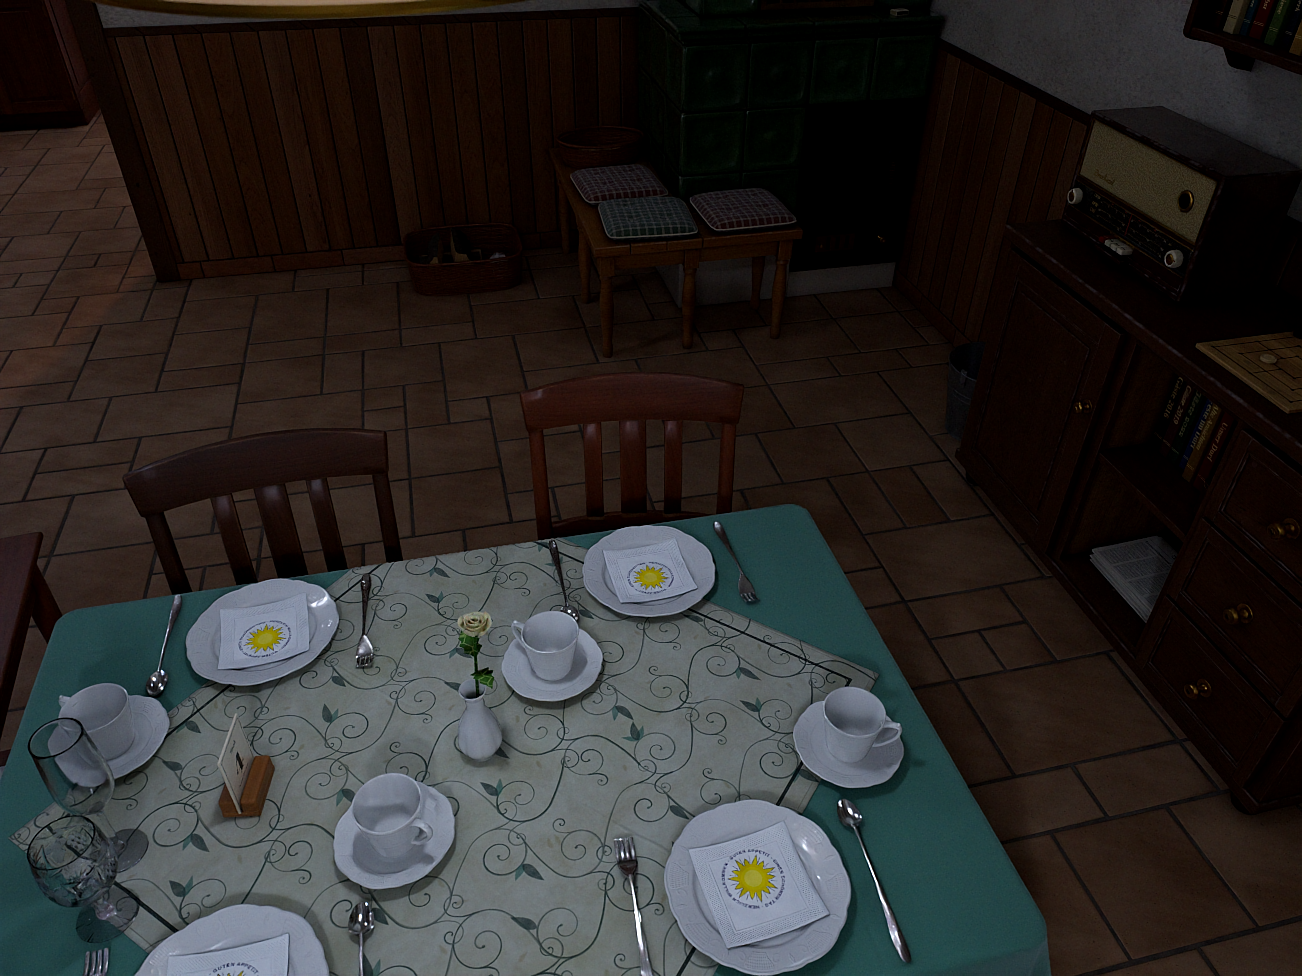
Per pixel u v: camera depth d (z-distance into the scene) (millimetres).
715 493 2916
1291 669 1820
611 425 3198
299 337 3646
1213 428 2129
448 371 3461
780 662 1389
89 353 3535
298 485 2919
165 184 3783
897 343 3664
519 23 3742
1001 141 3174
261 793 1182
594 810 1192
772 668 1379
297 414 3228
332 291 3954
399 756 1252
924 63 3500
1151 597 2347
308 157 3850
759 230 3383
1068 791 2091
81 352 3536
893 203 3807
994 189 3250
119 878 1113
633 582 1505
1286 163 2036
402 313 3809
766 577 1533
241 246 3995
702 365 3516
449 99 3847
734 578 1530
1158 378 2228
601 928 1073
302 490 2900
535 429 1721
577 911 1088
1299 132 2105
